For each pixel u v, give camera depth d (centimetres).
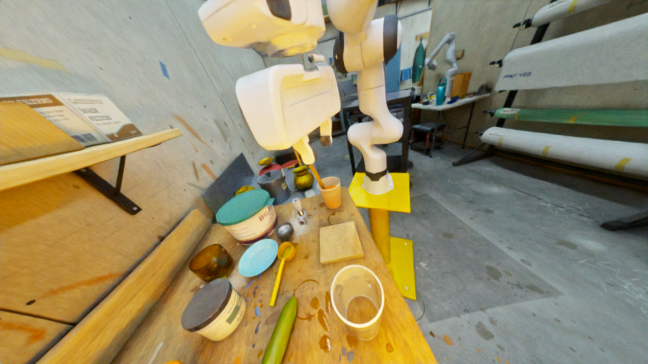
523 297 98.2
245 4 12.0
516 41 176.6
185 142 77.0
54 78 46.1
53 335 36.2
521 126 186.6
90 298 40.4
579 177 161.1
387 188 87.1
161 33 86.1
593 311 92.0
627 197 138.6
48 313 36.1
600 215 129.9
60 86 46.4
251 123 16.4
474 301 99.5
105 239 44.3
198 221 65.2
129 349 39.1
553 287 100.3
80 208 42.2
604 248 113.0
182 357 35.0
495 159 207.8
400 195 83.4
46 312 36.0
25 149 27.7
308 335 32.4
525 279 104.5
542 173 173.2
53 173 25.7
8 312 33.4
